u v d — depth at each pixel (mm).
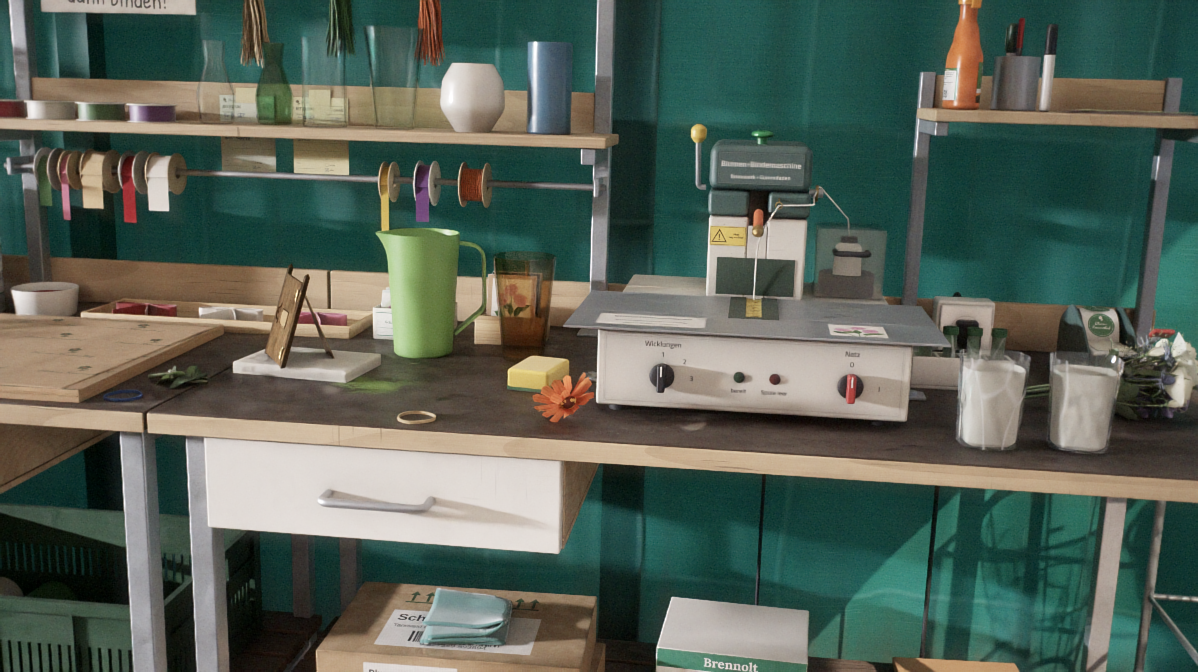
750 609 2057
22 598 1886
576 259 2438
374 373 1824
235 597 2174
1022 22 1898
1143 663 2183
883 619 2515
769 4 2274
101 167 2148
